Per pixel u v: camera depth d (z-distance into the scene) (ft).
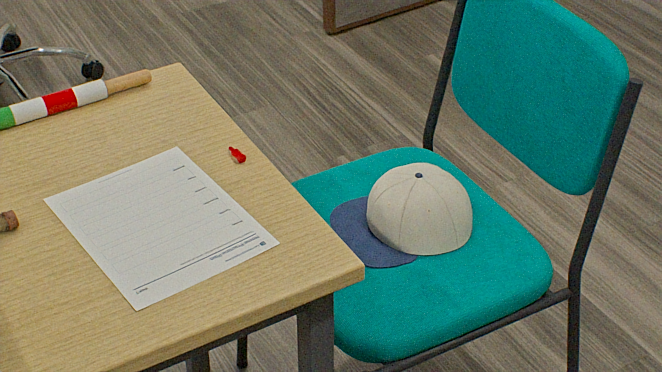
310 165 9.025
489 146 9.236
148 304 4.296
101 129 5.310
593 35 5.381
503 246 5.911
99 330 4.188
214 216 4.748
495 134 6.174
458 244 5.876
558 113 5.637
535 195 8.679
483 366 7.181
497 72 6.018
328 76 10.177
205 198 4.852
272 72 10.240
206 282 4.406
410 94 9.913
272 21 11.053
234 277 4.430
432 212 5.765
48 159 5.107
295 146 9.250
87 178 4.985
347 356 7.259
